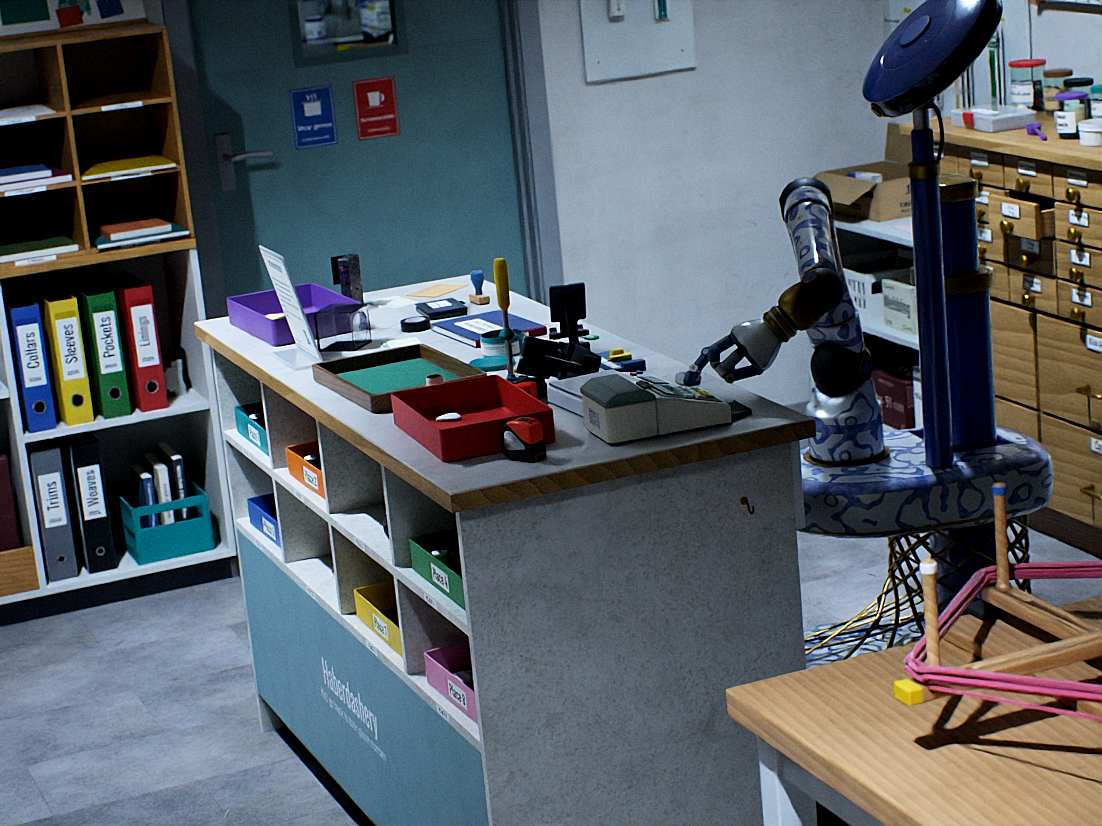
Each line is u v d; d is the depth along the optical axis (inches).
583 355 163.69
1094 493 221.02
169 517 243.93
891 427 264.95
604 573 147.94
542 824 149.68
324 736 184.13
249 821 186.30
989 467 169.44
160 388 238.50
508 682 146.82
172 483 244.84
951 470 168.92
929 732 102.57
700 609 151.10
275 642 193.70
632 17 263.24
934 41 159.56
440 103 260.69
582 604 147.76
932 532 173.14
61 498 237.44
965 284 170.40
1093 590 218.79
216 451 241.22
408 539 158.22
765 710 106.66
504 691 146.83
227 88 251.22
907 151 269.64
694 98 268.92
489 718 146.79
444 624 160.44
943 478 168.13
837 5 273.64
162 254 248.10
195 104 246.55
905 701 99.02
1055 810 93.97
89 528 239.16
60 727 209.60
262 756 198.86
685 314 273.75
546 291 265.94
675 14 265.17
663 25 264.86
